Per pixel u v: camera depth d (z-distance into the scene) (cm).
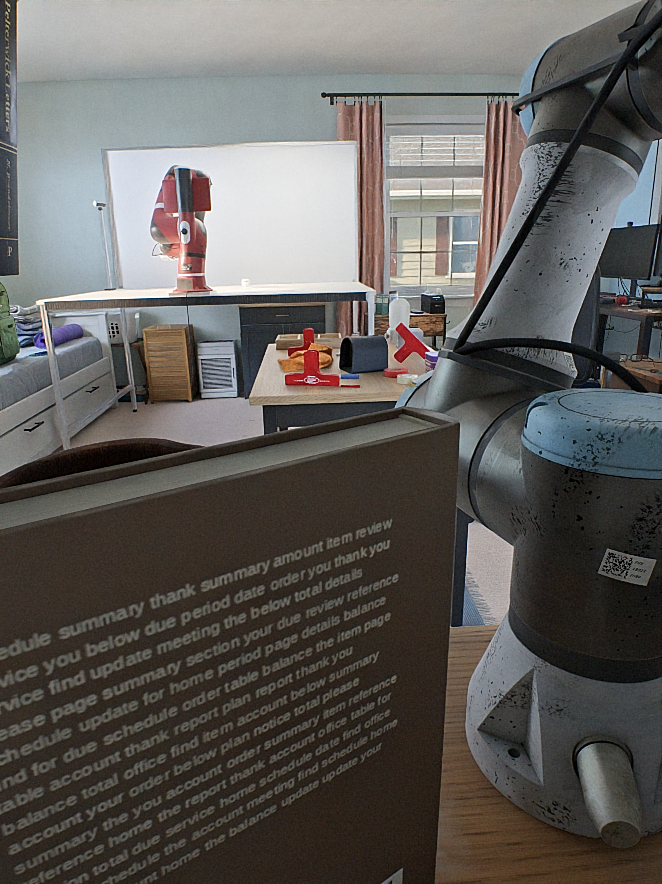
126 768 13.9
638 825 23.3
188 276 291.8
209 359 462.3
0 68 28.3
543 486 26.8
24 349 371.5
